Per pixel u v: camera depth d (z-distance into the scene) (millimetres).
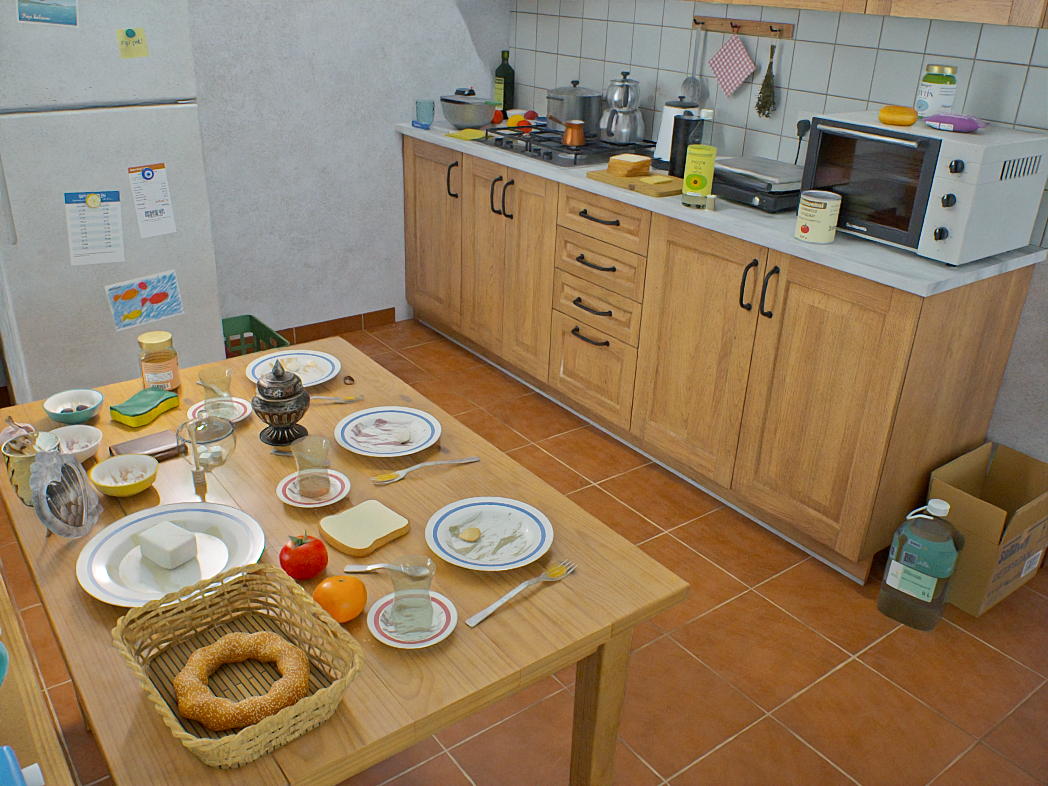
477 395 3494
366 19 3563
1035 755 1941
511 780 1839
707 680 2123
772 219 2530
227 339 3566
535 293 3304
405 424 1648
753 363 2533
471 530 1328
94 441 1526
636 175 2905
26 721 958
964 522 2331
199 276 2796
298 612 1108
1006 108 2363
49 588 1194
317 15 3439
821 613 2364
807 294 2338
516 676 1093
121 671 1060
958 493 2316
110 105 2519
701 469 2803
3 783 805
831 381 2334
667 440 2900
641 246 2791
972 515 2304
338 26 3505
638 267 2824
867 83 2667
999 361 2487
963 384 2396
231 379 1811
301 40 3438
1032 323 2445
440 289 3848
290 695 999
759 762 1903
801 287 2351
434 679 1071
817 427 2405
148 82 2502
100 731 976
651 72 3353
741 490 2684
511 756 1896
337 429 1594
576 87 3479
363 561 1277
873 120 2296
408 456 1557
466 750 1906
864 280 2187
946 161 2080
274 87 3442
